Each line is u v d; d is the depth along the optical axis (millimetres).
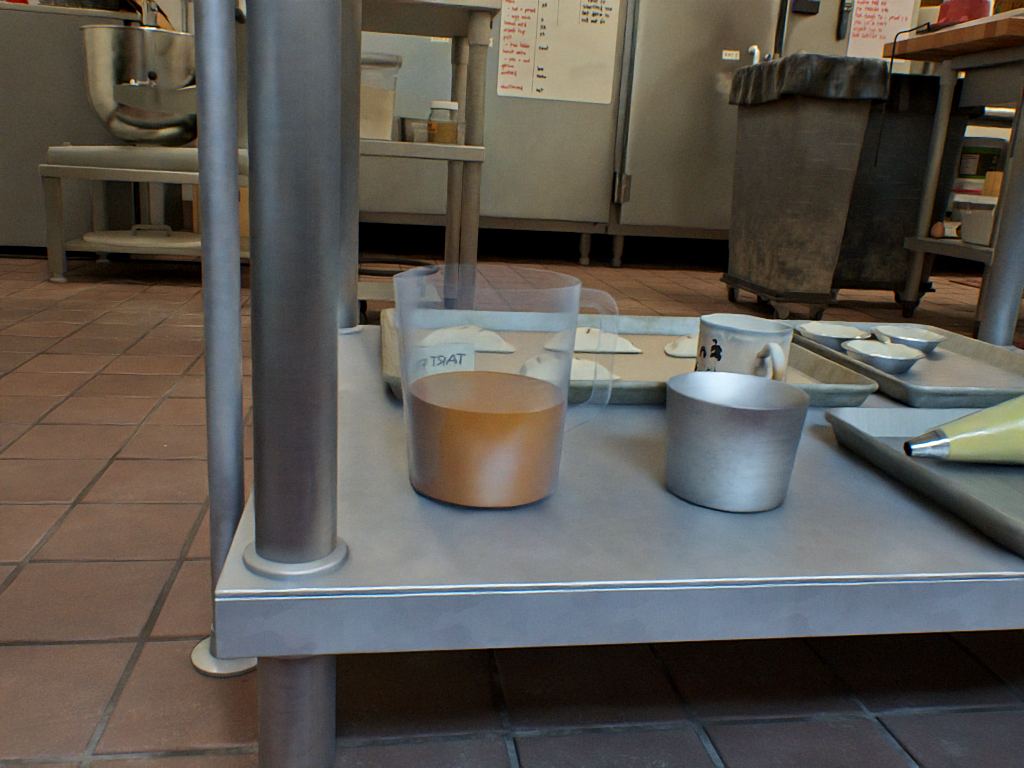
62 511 1029
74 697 692
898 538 504
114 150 2529
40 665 730
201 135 637
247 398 1535
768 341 618
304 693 436
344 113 913
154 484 1126
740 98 2787
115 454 1227
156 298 2433
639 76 3548
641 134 3611
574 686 745
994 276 1106
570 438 651
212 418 691
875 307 3101
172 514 1039
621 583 431
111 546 948
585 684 749
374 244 4194
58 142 2979
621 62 3552
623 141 3671
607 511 518
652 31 3511
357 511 496
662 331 1064
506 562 444
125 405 1446
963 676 796
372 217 3616
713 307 2879
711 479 523
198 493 1106
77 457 1203
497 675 757
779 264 2610
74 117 2967
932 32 2743
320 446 408
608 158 3645
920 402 794
